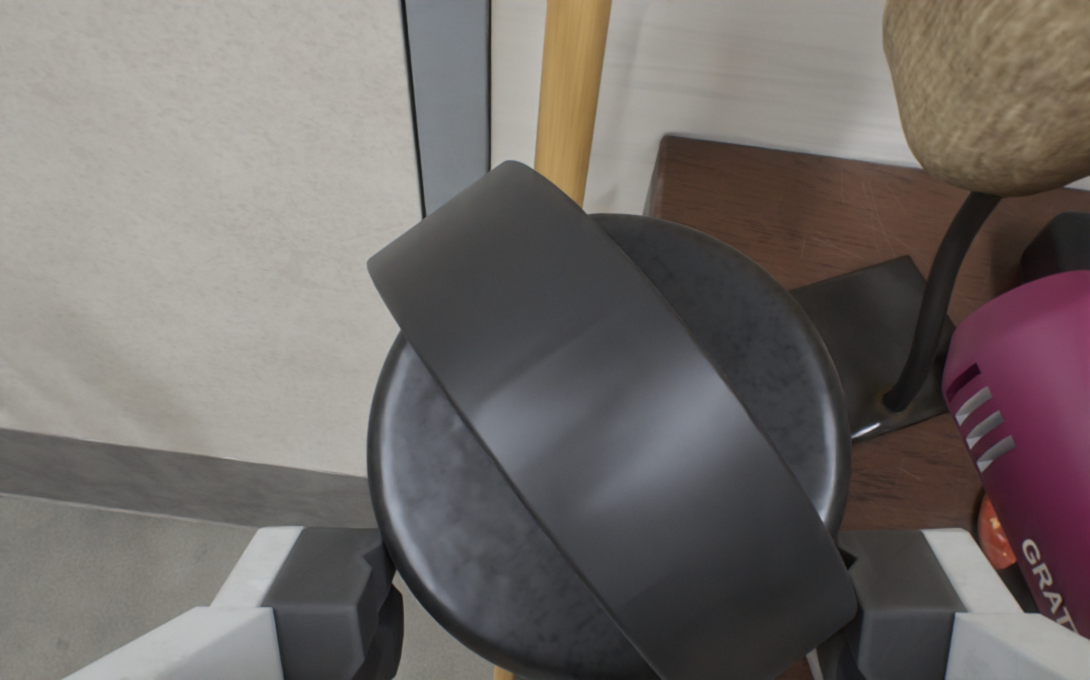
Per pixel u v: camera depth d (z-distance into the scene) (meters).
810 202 0.480
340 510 1.143
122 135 0.561
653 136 0.506
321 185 0.580
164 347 0.807
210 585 1.241
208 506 1.194
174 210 0.623
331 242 0.634
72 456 1.087
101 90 0.528
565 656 0.095
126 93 0.527
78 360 0.852
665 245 0.102
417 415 0.101
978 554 0.096
